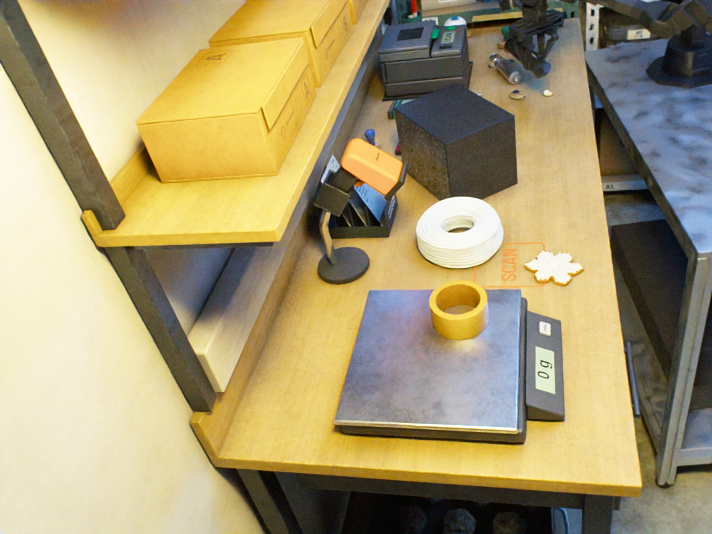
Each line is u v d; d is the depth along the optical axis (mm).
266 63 870
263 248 1168
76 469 767
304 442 1042
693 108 1691
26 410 694
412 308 1160
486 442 979
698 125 1627
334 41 1059
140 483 887
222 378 1013
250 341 1173
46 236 726
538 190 1442
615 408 981
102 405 813
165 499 944
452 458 969
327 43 1027
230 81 845
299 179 800
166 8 967
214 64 904
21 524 685
